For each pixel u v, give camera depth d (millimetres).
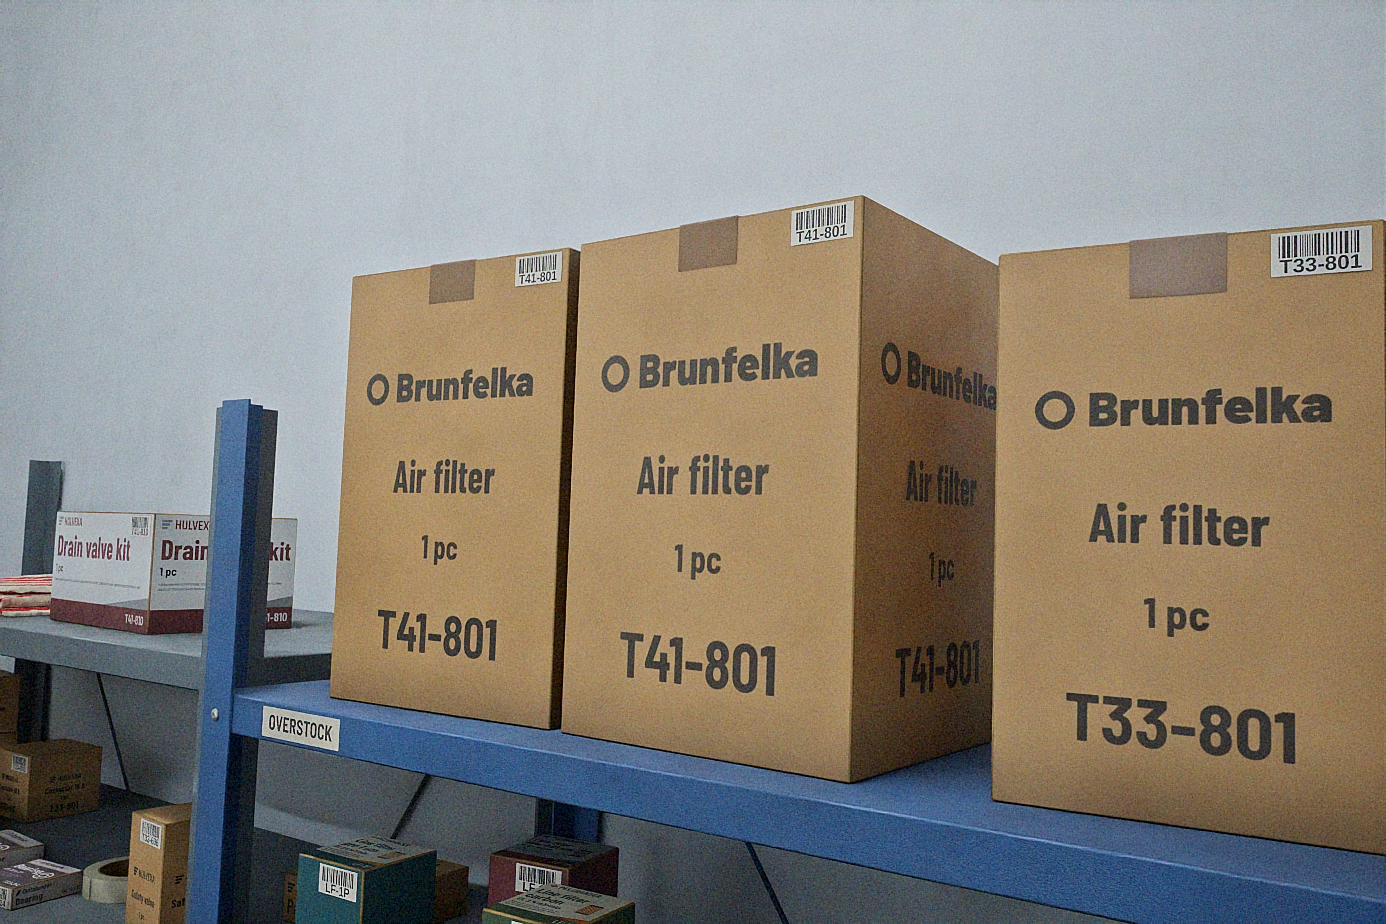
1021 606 602
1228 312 564
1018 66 1045
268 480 983
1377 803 518
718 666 692
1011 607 604
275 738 858
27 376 2093
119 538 1185
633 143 1302
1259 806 541
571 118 1361
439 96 1500
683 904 1184
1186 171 954
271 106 1716
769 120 1198
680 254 734
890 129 1116
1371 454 530
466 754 743
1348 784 524
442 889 1218
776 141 1191
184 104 1857
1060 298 604
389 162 1548
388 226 1539
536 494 795
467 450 833
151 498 1822
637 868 1221
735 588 689
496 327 827
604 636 748
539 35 1402
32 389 2078
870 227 662
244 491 902
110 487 1897
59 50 2119
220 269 1761
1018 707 598
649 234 751
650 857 1212
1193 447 567
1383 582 524
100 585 1203
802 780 640
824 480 657
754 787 619
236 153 1760
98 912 1214
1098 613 583
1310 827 530
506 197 1414
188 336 1797
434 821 1402
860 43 1142
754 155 1205
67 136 2076
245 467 903
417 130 1520
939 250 733
